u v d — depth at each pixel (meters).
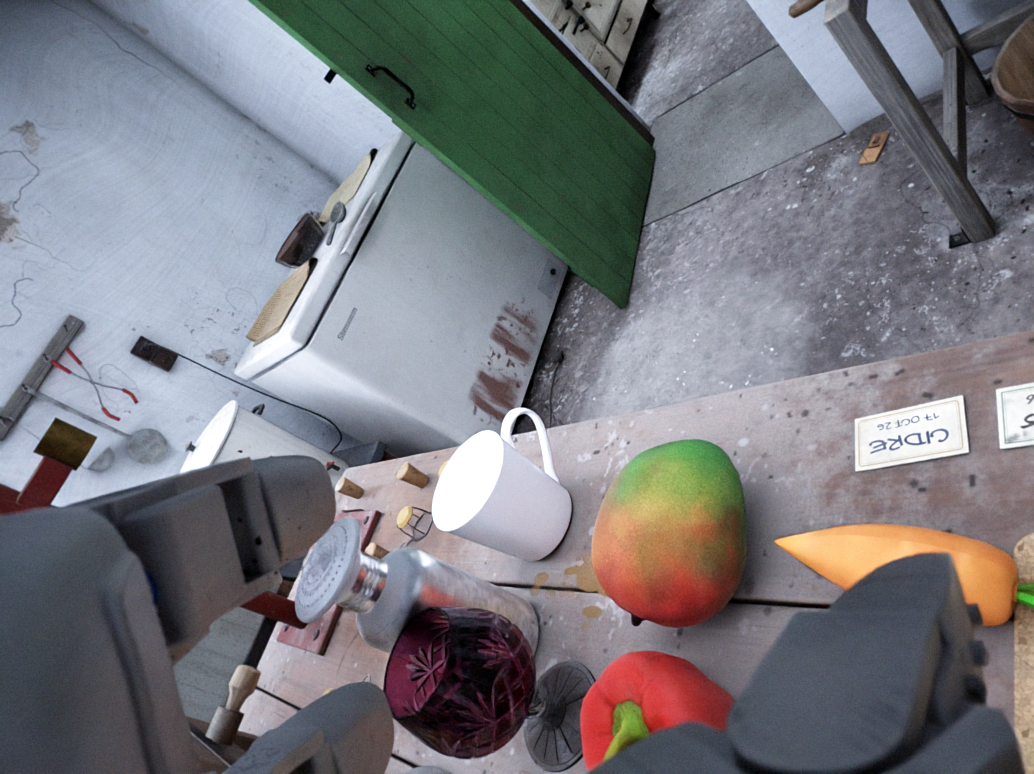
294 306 2.052
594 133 2.436
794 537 0.364
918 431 0.386
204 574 0.103
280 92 2.415
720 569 0.383
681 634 0.439
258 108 2.520
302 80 2.334
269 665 0.880
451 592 0.490
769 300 1.794
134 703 0.053
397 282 2.161
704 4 3.112
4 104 2.072
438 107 1.937
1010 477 0.339
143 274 2.246
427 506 0.782
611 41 3.074
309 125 2.521
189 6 2.188
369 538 0.844
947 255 1.452
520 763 0.482
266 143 2.607
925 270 1.475
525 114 2.198
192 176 2.404
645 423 0.573
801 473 0.434
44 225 2.086
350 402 2.189
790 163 2.026
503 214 2.503
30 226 2.061
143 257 2.255
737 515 0.404
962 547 0.306
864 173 1.769
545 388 2.412
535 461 0.666
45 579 0.051
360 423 2.338
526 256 2.537
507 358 2.388
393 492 0.868
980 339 1.299
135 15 2.289
